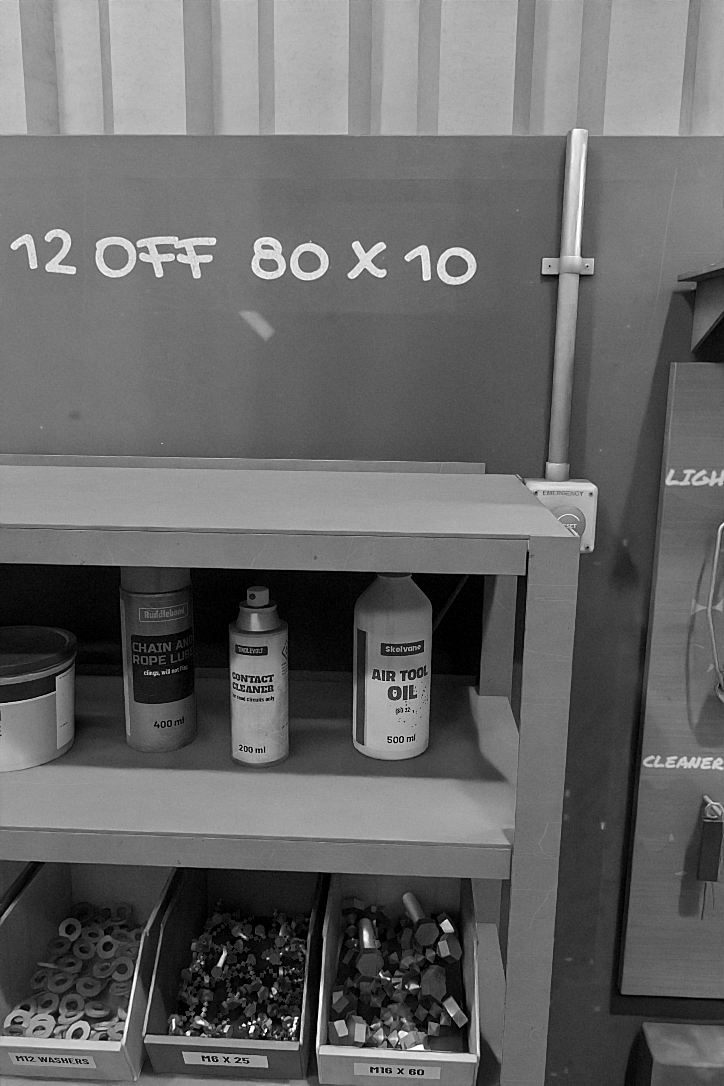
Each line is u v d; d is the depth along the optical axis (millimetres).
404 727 777
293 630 976
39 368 929
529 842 646
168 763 775
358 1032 774
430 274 889
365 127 1081
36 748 761
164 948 801
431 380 912
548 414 914
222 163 877
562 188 867
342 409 923
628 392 906
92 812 690
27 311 917
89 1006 818
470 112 1044
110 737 826
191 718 812
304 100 1049
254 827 671
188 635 795
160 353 920
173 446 940
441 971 868
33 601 984
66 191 890
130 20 1038
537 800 639
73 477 855
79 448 945
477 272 887
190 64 1053
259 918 974
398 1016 818
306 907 978
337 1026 789
